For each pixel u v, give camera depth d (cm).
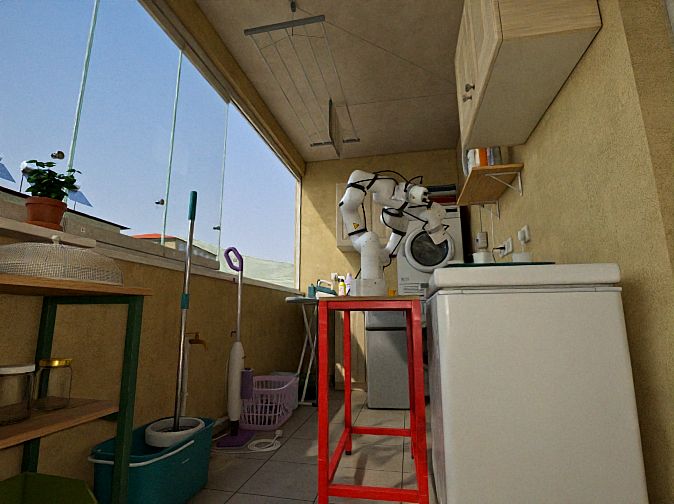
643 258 88.7
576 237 124.2
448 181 390.3
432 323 120.6
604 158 104.3
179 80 201.7
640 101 87.1
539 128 153.2
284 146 359.2
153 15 180.7
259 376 265.0
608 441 82.2
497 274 94.5
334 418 243.1
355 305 127.4
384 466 164.7
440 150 398.8
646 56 88.8
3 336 101.6
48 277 81.3
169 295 176.0
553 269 91.7
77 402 101.8
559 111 132.7
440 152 398.3
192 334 193.4
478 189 208.2
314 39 238.9
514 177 189.9
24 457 103.2
